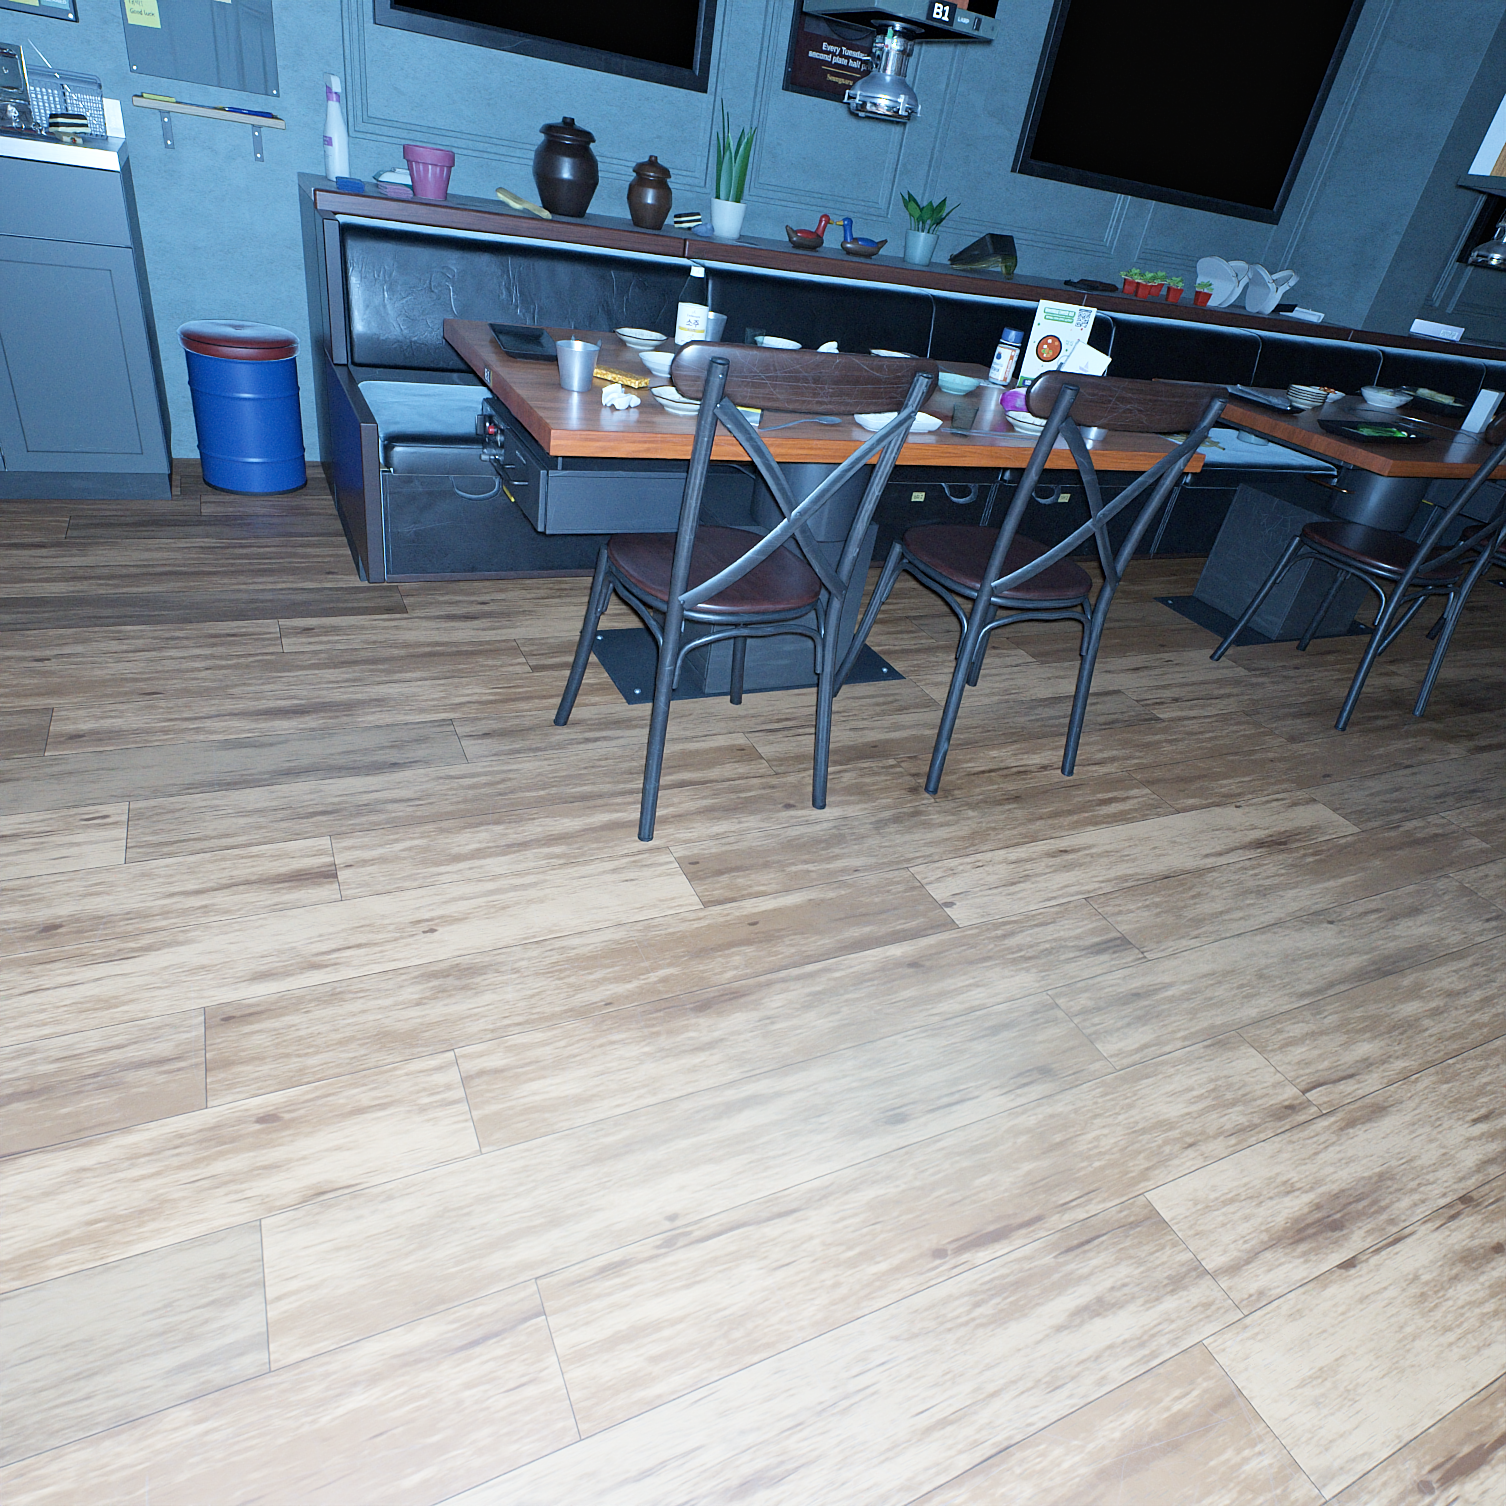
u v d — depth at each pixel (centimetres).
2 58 233.4
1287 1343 120.3
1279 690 298.0
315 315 290.1
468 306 265.5
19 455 260.3
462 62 295.2
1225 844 217.2
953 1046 153.3
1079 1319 118.7
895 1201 128.4
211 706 200.8
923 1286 119.1
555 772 200.0
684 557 160.0
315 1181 118.3
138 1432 94.3
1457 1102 160.2
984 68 362.7
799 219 364.8
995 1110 143.8
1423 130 424.6
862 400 152.9
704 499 228.3
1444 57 414.4
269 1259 109.8
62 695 195.8
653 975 156.1
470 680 226.3
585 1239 117.5
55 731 185.5
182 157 279.1
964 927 178.5
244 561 261.1
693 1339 109.6
